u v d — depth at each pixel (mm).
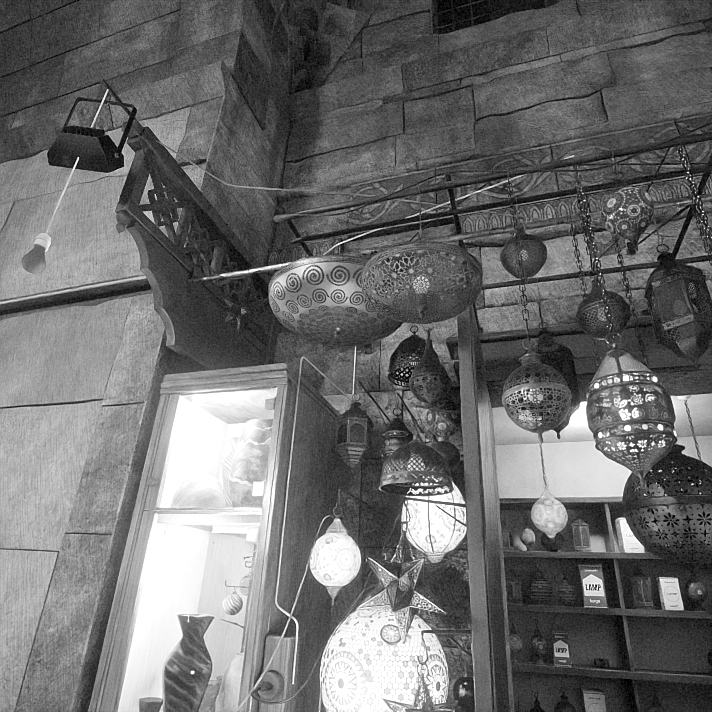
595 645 2960
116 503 1733
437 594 1919
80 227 2571
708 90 2569
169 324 1897
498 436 3474
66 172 2876
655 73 2744
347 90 3446
